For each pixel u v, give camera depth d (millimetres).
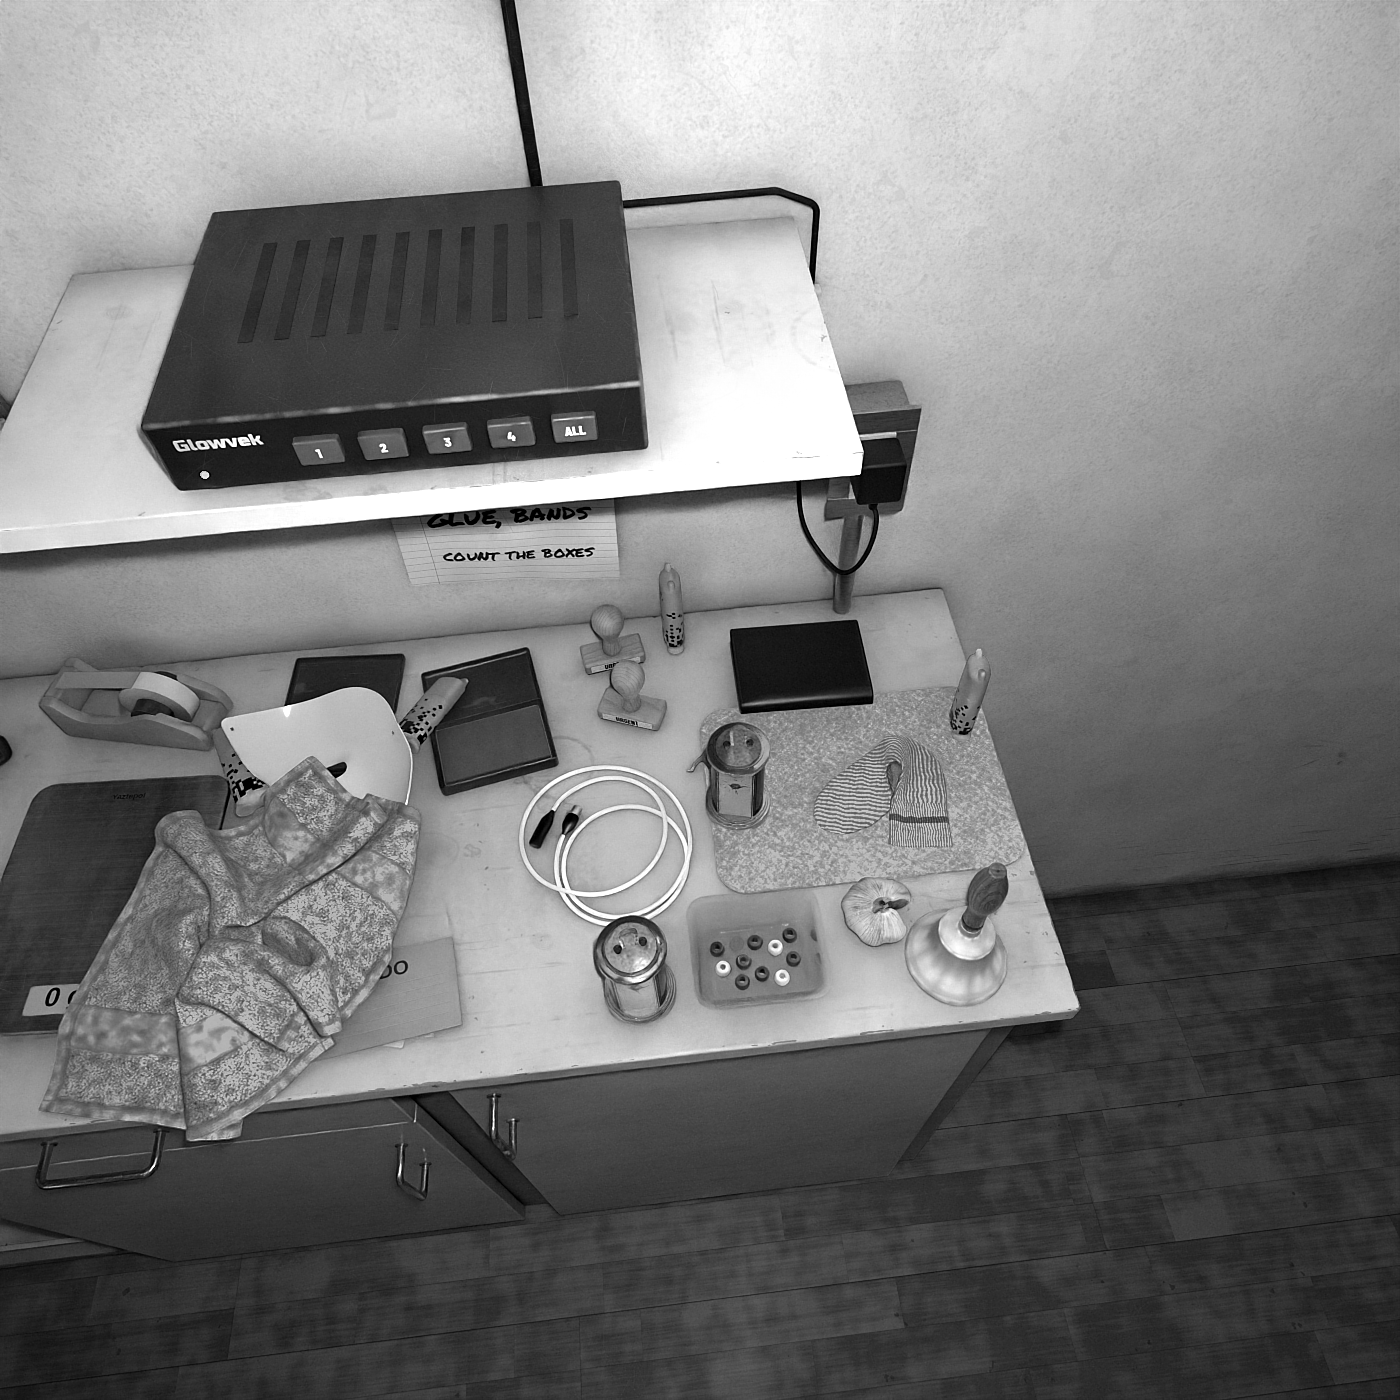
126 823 886
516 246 598
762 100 640
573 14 590
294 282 581
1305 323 827
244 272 589
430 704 939
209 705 960
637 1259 1486
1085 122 673
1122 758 1402
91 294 668
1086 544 1024
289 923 814
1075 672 1213
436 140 639
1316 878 1810
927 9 608
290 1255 1501
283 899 821
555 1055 781
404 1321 1448
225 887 808
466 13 584
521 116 619
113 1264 1500
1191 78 657
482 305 563
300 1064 771
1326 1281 1447
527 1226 1515
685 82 627
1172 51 642
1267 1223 1492
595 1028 793
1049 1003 795
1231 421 907
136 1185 1022
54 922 833
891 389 819
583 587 997
